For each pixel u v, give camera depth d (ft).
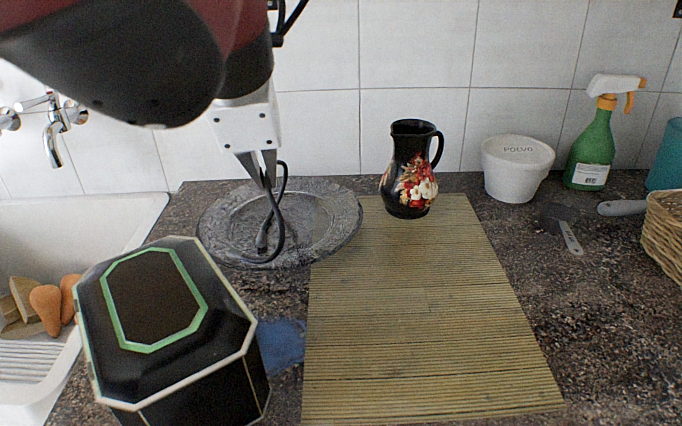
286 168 2.122
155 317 1.103
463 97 2.365
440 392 1.321
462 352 1.454
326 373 1.406
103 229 2.772
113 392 0.944
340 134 2.499
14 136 2.450
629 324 1.513
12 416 1.401
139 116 0.604
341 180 2.591
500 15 2.094
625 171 2.601
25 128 2.421
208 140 2.510
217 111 1.221
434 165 2.242
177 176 2.652
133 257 1.333
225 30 0.645
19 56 0.427
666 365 1.336
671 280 1.703
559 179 2.526
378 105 2.395
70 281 2.767
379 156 2.586
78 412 1.274
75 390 1.347
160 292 1.188
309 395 1.333
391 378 1.378
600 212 2.066
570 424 1.192
